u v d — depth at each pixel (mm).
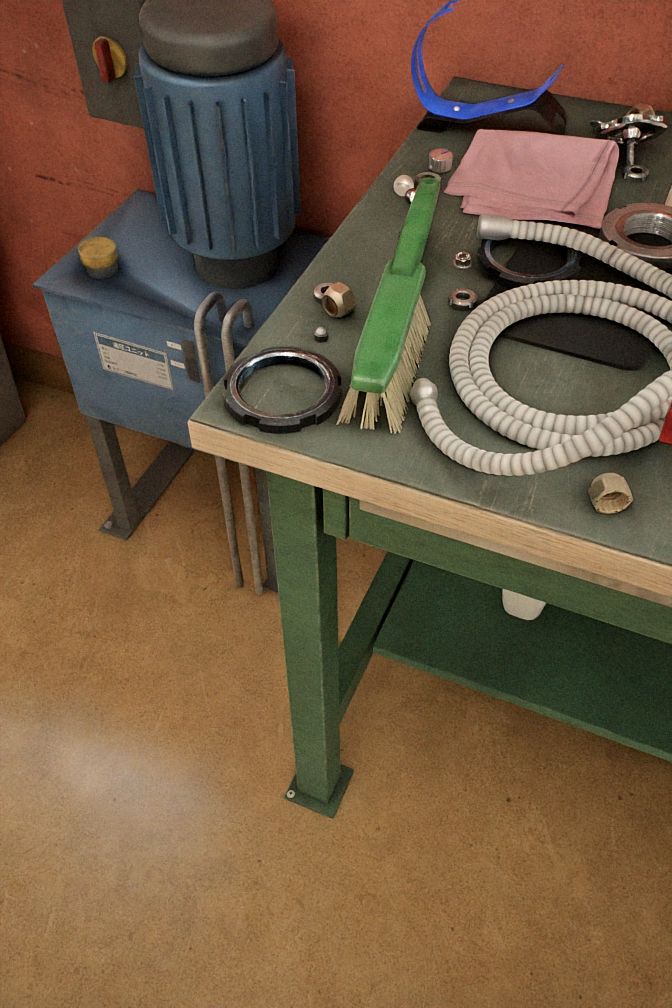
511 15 1087
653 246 866
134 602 1599
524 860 1309
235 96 1072
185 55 1044
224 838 1326
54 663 1518
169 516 1732
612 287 835
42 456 1836
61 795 1369
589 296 825
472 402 743
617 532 670
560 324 825
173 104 1084
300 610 992
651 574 663
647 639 1329
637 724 1240
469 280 878
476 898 1274
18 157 1544
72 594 1611
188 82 1060
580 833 1335
